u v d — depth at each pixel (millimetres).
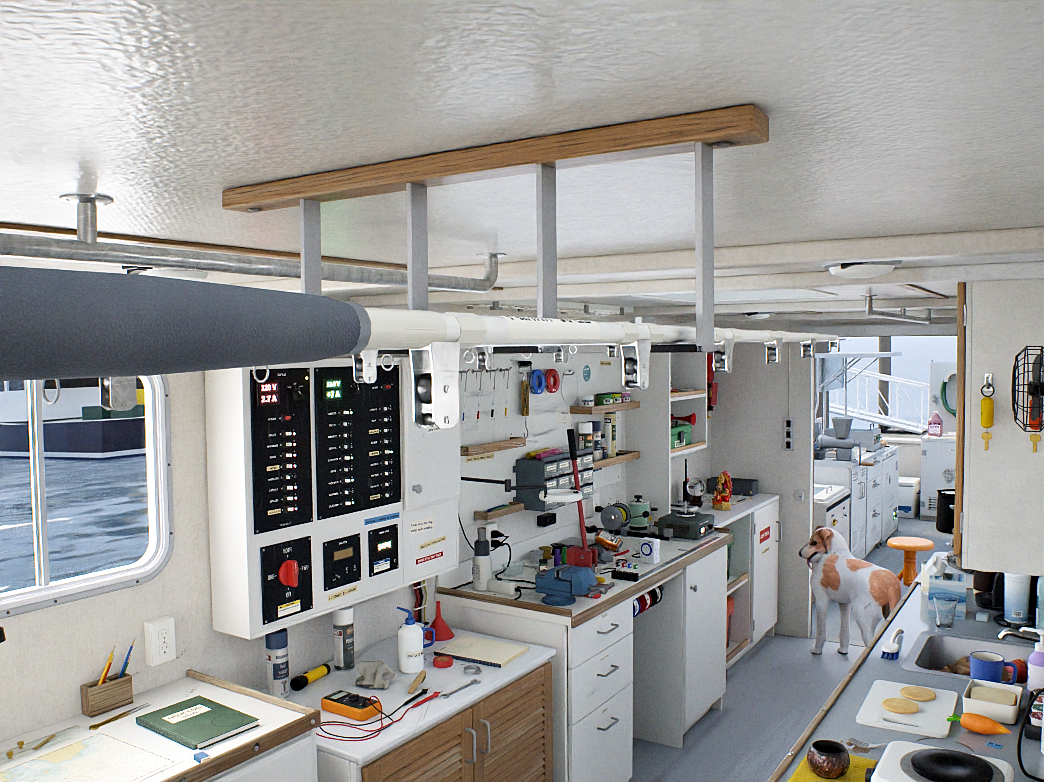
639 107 643
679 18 466
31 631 2072
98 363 278
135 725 2113
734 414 5689
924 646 2654
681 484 5388
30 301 254
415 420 438
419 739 2415
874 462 7570
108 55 508
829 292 2907
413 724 2412
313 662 2854
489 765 2715
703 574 4120
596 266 1689
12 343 250
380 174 820
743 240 1461
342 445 2712
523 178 912
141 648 2325
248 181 906
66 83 558
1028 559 1968
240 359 327
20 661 2049
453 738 2558
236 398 2410
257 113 645
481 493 3609
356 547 2774
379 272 1378
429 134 719
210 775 1890
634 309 3906
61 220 1141
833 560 5053
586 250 1599
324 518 2656
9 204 1007
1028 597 2831
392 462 2911
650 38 497
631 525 4449
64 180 876
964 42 498
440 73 558
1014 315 1964
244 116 652
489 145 753
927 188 974
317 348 358
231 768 1963
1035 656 2214
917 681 2369
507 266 1799
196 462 2468
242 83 571
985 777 1668
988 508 2010
